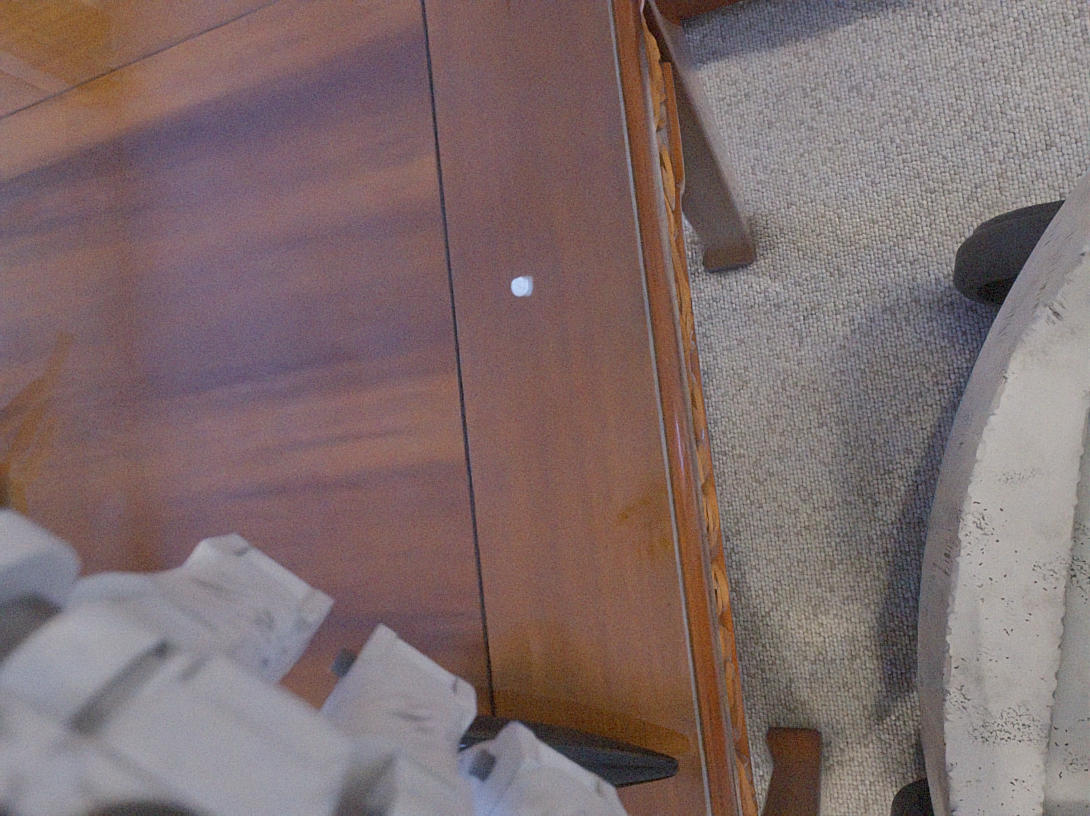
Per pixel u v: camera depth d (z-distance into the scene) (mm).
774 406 720
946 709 375
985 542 370
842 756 684
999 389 373
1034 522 363
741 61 747
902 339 681
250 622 60
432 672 87
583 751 188
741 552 726
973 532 373
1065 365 360
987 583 369
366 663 78
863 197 699
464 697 83
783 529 712
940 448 666
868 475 687
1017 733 362
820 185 714
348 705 63
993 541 369
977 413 399
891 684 672
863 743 678
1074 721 372
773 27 737
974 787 368
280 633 68
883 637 676
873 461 685
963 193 668
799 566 705
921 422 672
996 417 371
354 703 63
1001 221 534
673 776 185
